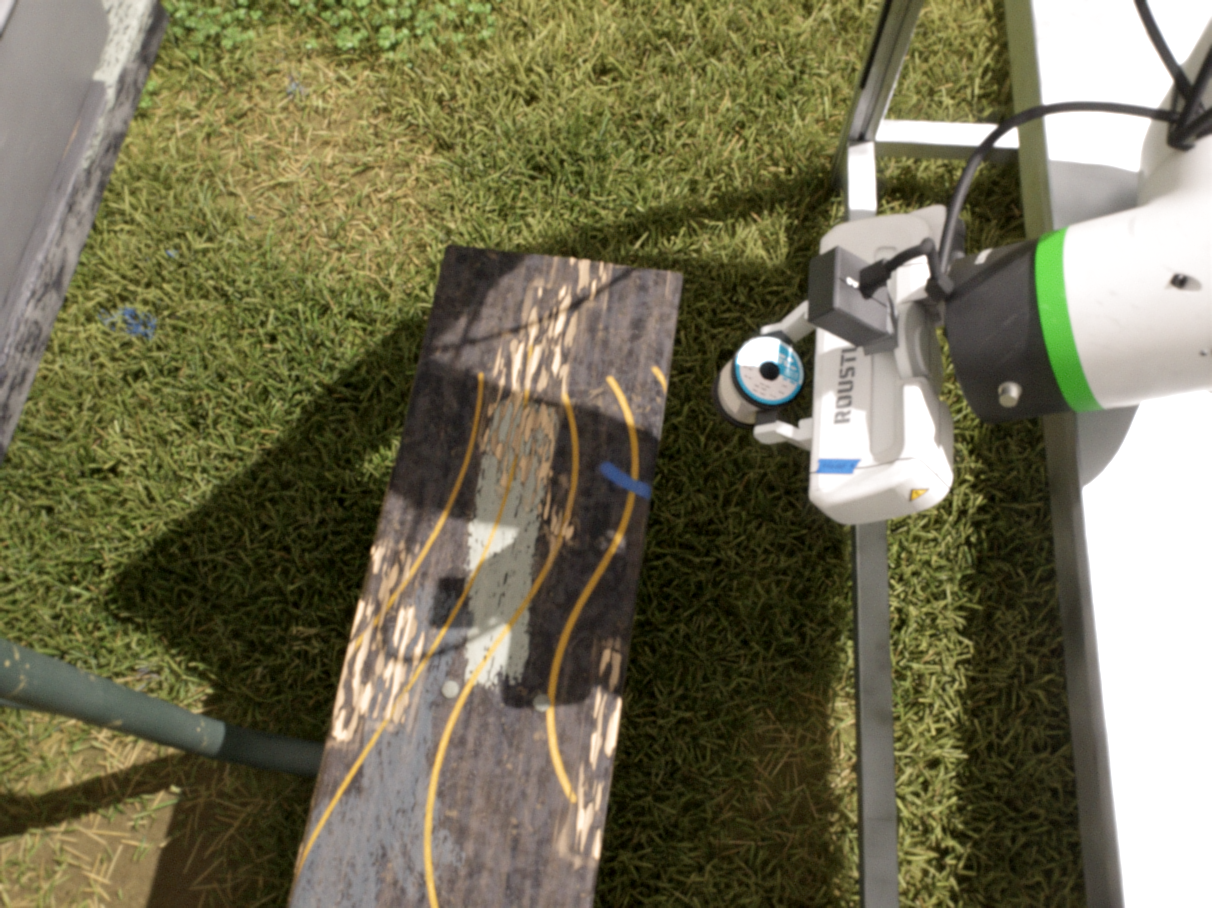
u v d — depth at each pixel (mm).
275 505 1432
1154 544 629
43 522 1429
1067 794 1305
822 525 1415
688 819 1307
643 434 1001
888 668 1236
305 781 1320
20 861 1271
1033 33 766
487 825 877
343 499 1435
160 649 1353
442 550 960
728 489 1424
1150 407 660
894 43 1332
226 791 1310
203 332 1499
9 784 1317
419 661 925
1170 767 584
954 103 1632
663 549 1400
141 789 1310
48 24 688
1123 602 617
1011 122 608
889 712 1219
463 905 856
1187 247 535
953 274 615
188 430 1466
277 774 1323
